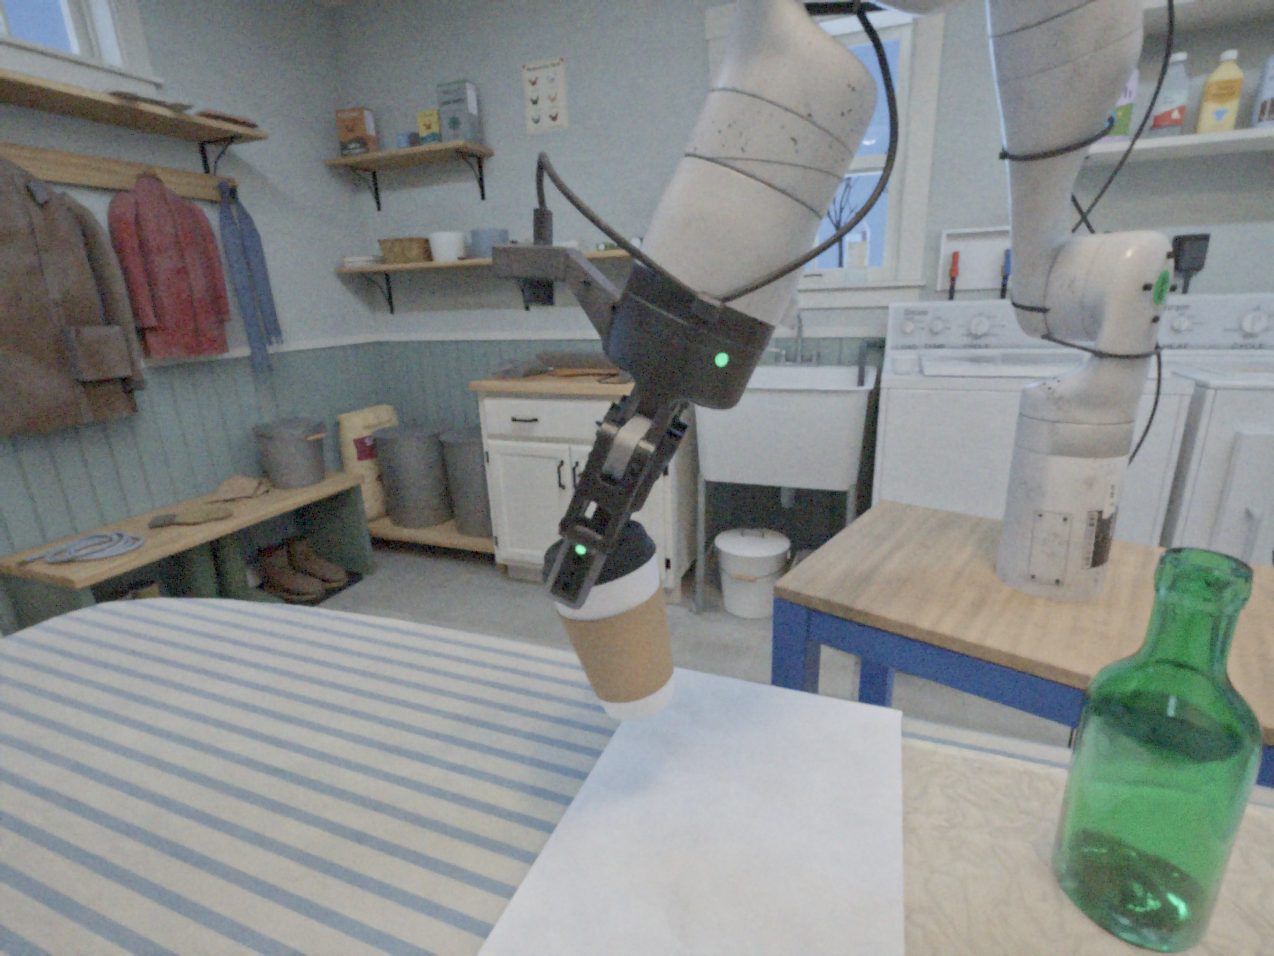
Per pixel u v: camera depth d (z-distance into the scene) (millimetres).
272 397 2694
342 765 427
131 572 2232
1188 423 1552
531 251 293
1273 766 428
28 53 1859
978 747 422
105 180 2039
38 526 1975
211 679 531
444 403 3196
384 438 2807
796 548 2716
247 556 2640
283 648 575
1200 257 1908
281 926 318
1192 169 1908
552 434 2310
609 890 329
